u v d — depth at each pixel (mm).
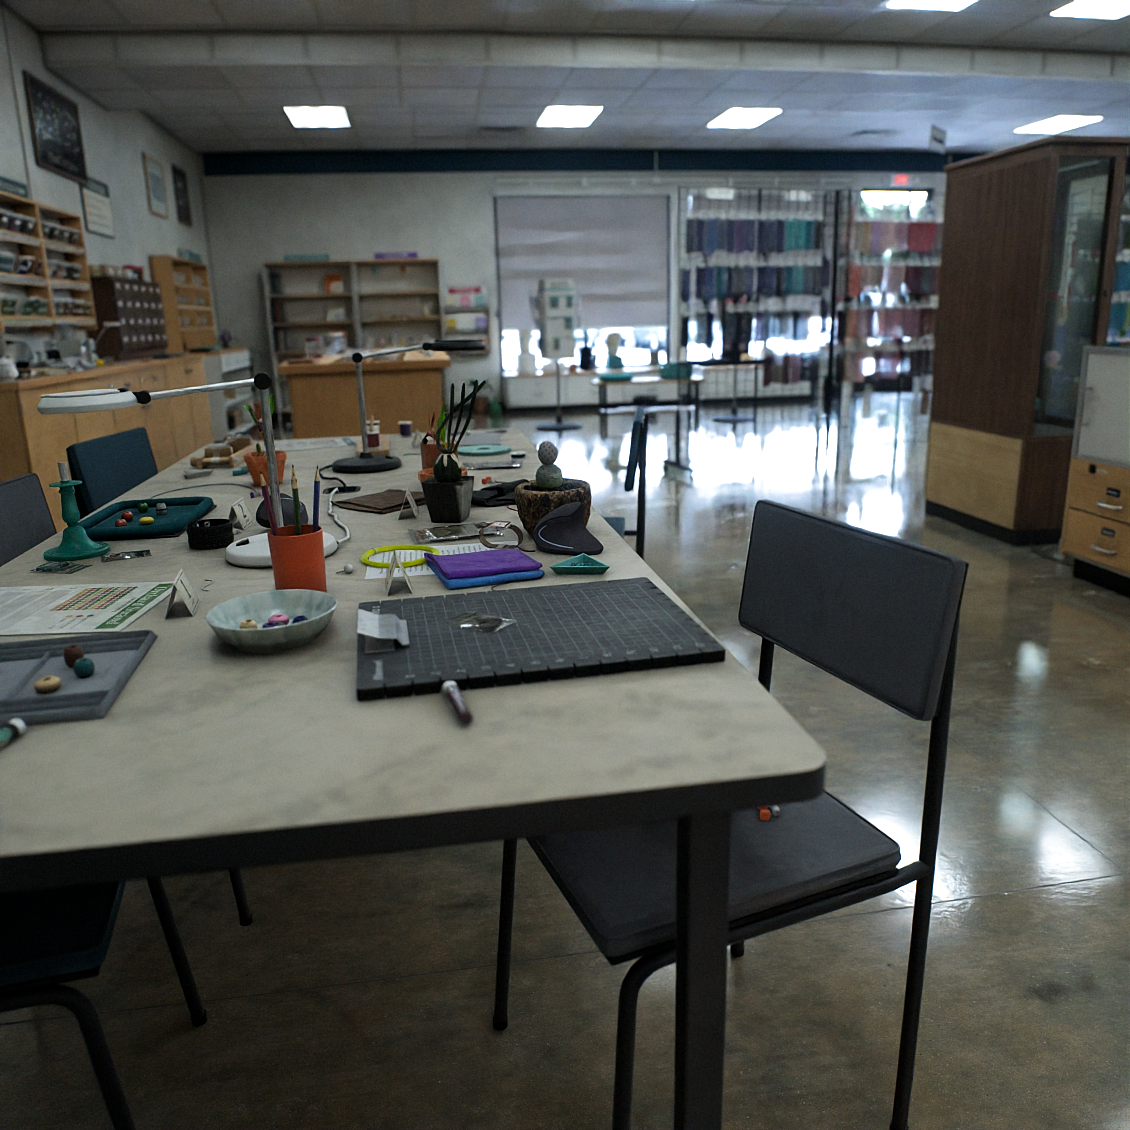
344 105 7171
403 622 1032
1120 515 3341
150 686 913
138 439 2597
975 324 4325
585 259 10928
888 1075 1299
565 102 7331
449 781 708
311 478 2134
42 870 627
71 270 5791
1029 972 1491
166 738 795
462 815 669
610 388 10816
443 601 1121
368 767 734
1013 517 4145
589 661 912
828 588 1188
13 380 4089
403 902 1735
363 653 952
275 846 651
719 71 6500
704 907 804
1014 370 4062
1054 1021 1384
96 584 1282
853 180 11146
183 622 1111
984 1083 1277
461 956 1581
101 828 651
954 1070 1302
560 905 1714
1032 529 4160
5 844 632
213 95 6682
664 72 6497
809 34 6333
